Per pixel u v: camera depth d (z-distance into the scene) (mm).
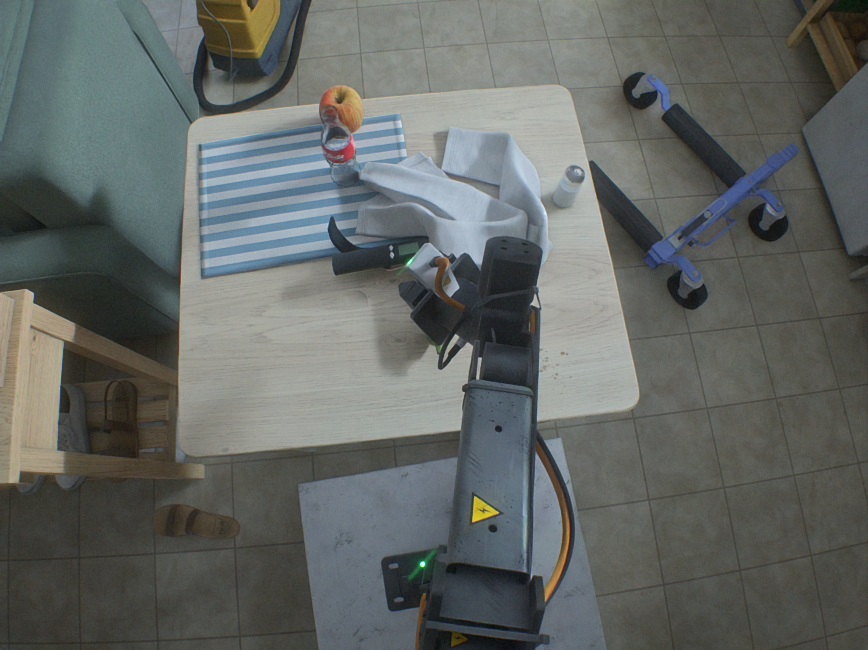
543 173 922
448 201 849
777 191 1760
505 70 1883
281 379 817
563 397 813
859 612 1381
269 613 1383
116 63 1119
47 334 877
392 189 863
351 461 1499
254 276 864
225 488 1473
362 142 934
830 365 1588
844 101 1567
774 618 1382
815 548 1434
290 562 1421
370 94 1847
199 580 1403
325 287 859
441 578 366
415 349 832
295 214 893
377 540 782
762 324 1624
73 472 894
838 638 1362
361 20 1945
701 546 1439
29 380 817
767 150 1807
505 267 533
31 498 1452
